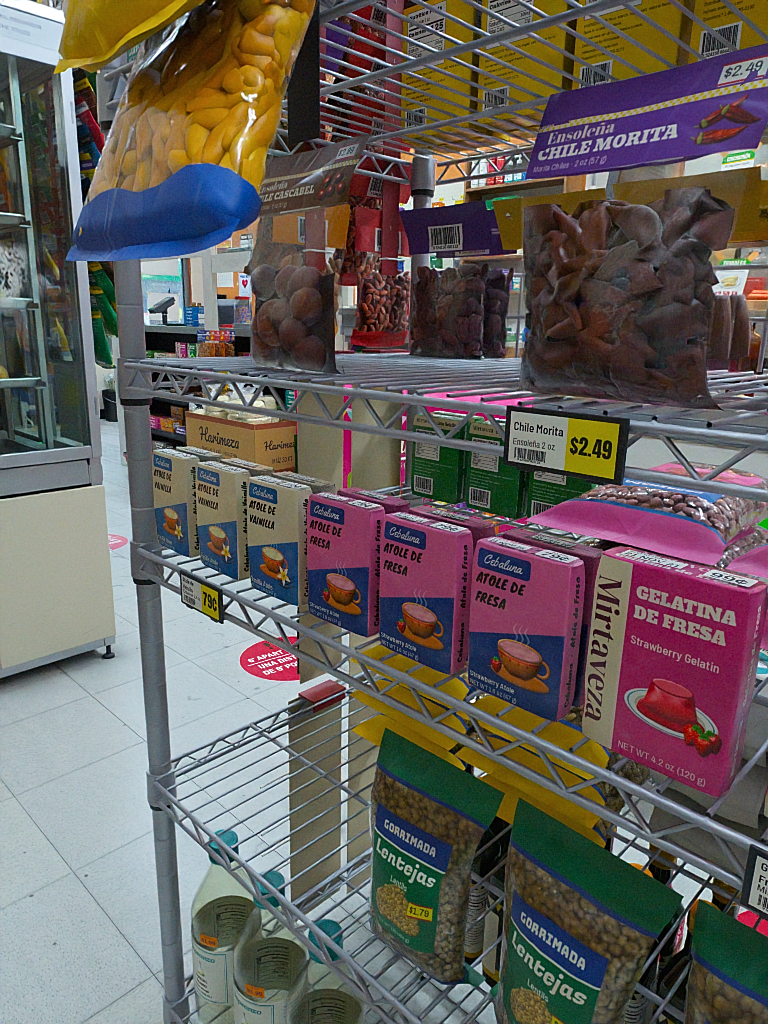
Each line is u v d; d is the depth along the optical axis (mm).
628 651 380
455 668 480
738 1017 396
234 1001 800
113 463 5049
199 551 686
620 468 345
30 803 1518
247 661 2168
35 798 1534
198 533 679
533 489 841
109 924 1220
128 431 719
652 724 377
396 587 498
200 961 842
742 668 339
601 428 348
